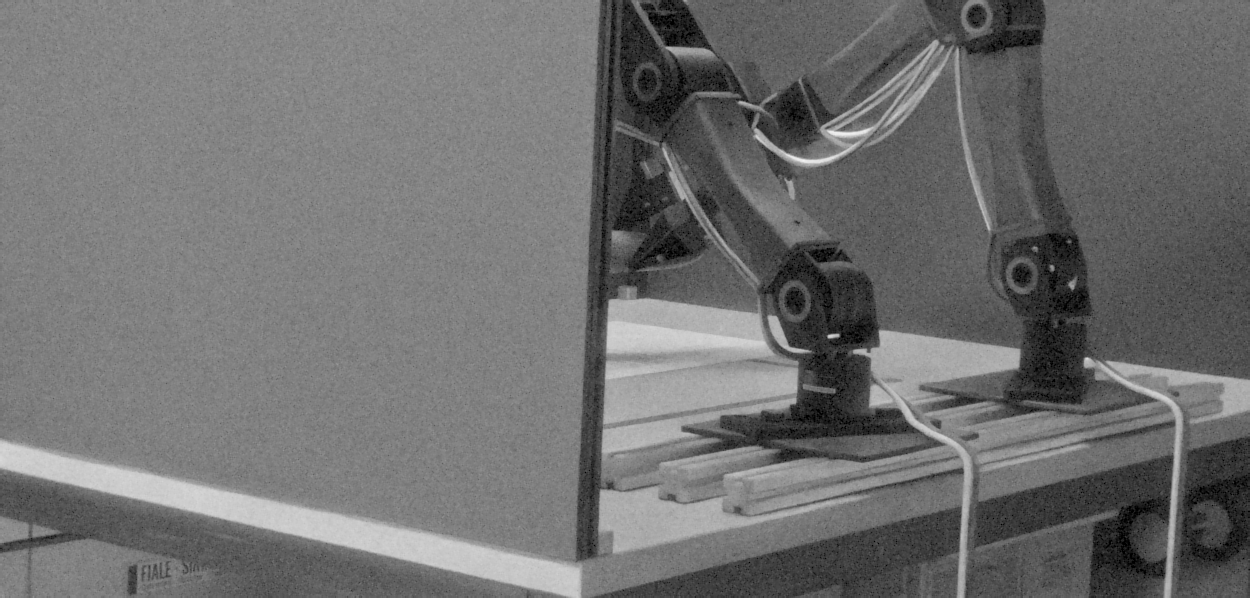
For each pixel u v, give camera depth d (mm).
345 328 2046
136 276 2190
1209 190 3043
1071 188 3152
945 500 2325
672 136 2417
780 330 3285
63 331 2251
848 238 3351
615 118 1900
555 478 1925
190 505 2176
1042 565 5043
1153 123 3081
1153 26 3073
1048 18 3157
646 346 3080
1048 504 2496
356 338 2039
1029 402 2553
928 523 2326
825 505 2175
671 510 2124
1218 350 3048
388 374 2021
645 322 3304
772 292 2345
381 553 2046
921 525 2317
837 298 2298
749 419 2307
